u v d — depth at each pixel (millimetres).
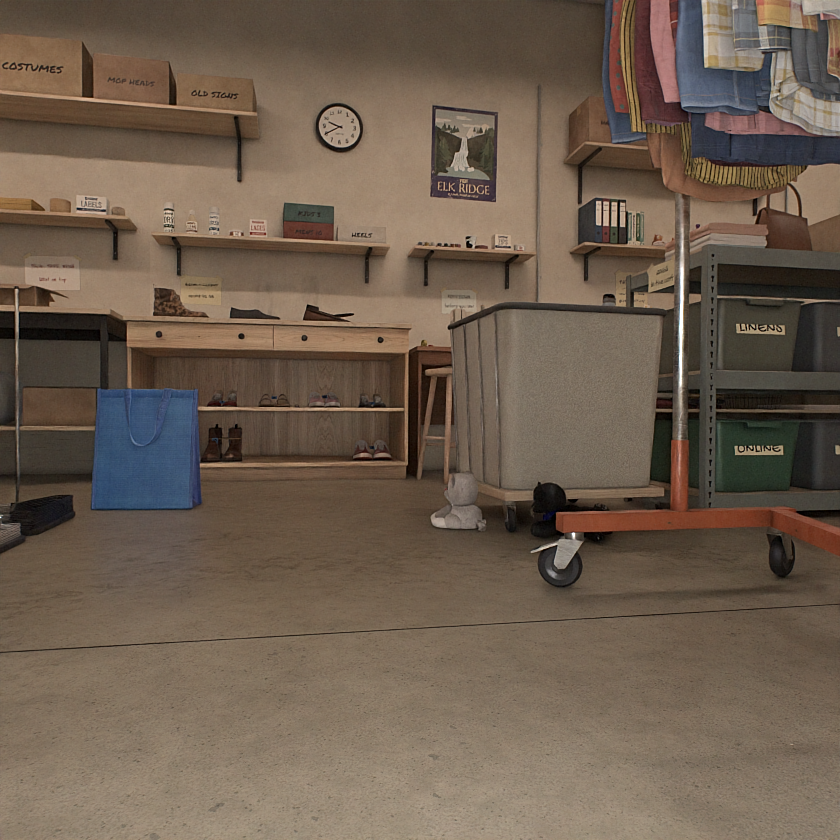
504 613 1291
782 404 4942
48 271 3993
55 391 3549
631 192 4696
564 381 2192
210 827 625
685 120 1244
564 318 2177
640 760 749
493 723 836
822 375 2449
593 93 4630
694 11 1079
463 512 2201
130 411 2647
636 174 4701
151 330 3522
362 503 2812
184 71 4120
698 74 1078
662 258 4750
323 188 4292
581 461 2226
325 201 4296
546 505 2060
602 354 2218
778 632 1188
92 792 681
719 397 4298
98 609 1304
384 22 4348
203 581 1520
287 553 1822
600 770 728
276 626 1207
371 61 4336
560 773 721
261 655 1064
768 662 1045
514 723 836
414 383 3972
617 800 672
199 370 4157
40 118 3928
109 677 973
